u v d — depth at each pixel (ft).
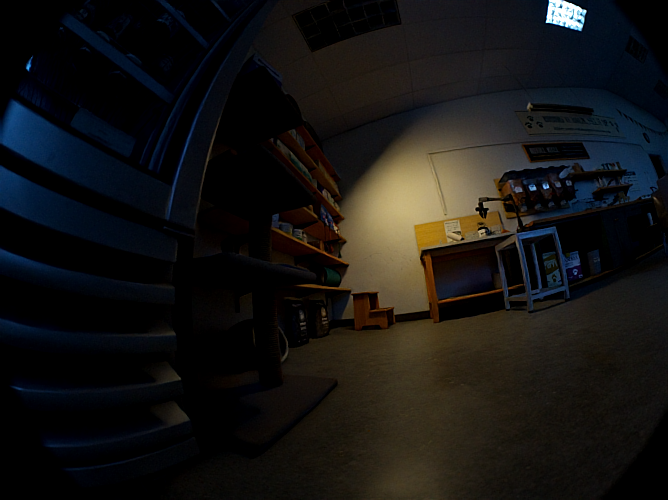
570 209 6.891
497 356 2.304
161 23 0.741
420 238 8.986
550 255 6.136
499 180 8.353
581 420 0.490
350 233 10.095
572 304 3.384
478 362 2.317
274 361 2.264
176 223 0.716
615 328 1.202
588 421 0.433
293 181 2.486
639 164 4.644
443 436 1.043
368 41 6.493
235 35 1.085
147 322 0.604
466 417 1.197
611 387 0.513
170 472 0.503
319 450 1.074
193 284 2.064
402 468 0.805
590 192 6.497
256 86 2.188
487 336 3.467
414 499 0.527
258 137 3.123
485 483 0.477
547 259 6.109
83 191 0.337
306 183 6.939
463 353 2.871
